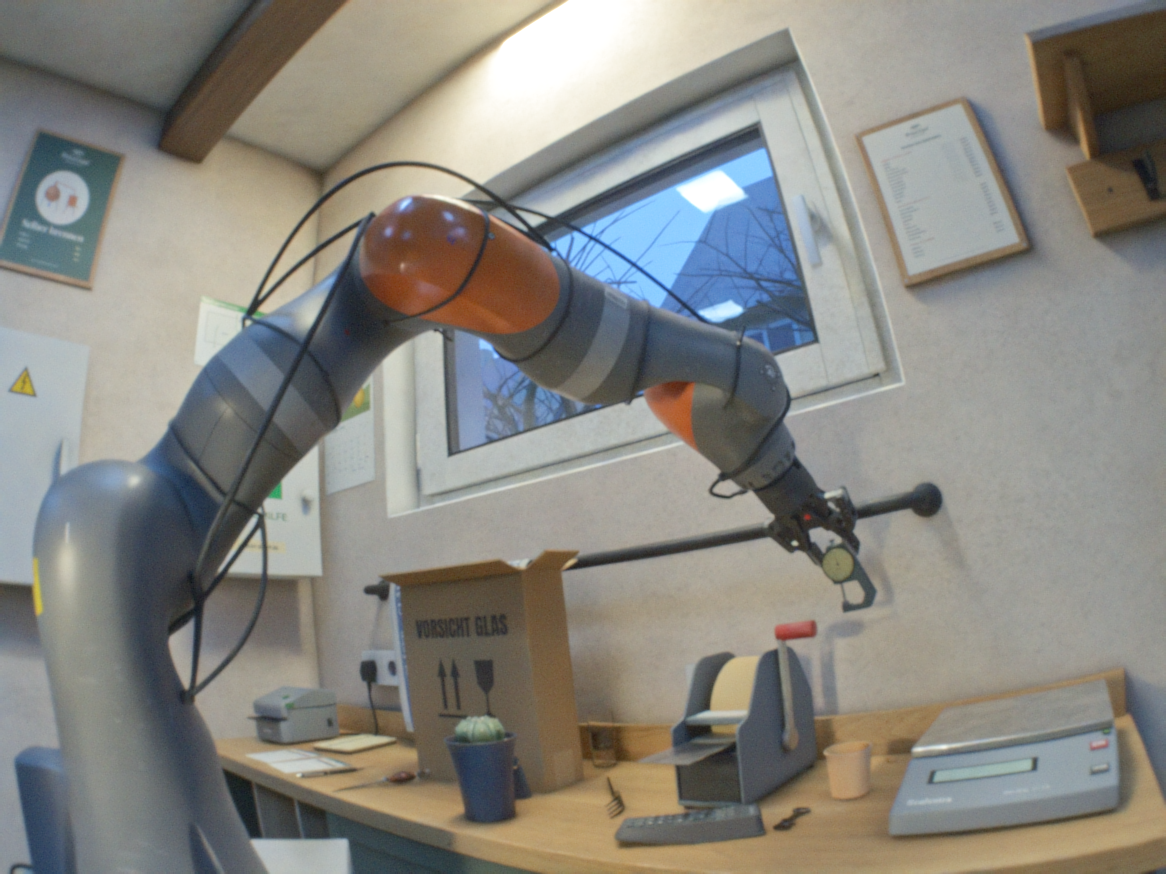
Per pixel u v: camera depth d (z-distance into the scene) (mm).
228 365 556
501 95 1646
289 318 594
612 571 1232
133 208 1563
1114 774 432
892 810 558
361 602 1667
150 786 429
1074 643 750
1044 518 811
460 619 1090
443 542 1507
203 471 574
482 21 1638
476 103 1705
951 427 916
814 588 1007
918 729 848
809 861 545
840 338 1122
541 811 850
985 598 845
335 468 1811
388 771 1133
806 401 1164
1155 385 725
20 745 998
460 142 1712
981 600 848
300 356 541
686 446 1181
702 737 839
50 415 1210
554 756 985
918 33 997
